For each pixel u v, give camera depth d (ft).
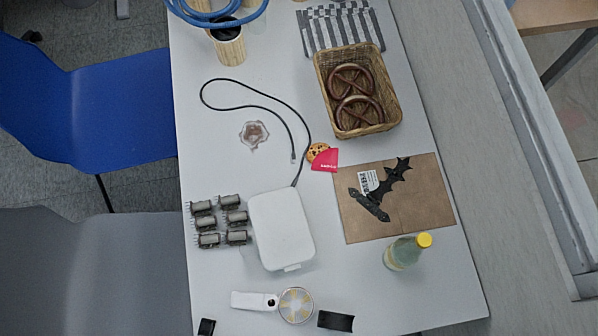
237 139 3.704
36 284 3.719
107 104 4.873
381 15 4.217
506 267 2.856
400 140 3.712
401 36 4.134
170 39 4.092
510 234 2.737
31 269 3.671
